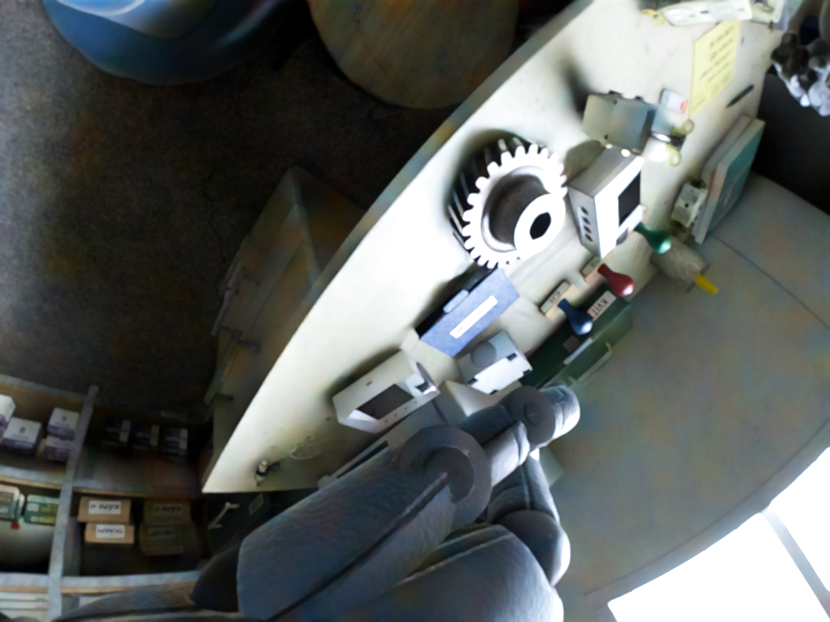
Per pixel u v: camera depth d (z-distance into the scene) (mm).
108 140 410
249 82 506
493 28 291
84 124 348
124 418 878
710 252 455
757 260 375
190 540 988
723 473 342
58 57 215
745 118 249
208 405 1231
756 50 159
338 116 670
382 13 241
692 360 447
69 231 472
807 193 264
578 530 497
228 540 634
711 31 134
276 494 529
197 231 706
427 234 215
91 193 458
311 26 248
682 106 193
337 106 649
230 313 578
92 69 283
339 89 616
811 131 185
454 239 230
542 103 165
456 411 362
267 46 462
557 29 127
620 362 556
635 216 257
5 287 403
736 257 411
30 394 551
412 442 55
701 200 300
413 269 235
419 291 257
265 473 363
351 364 290
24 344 530
